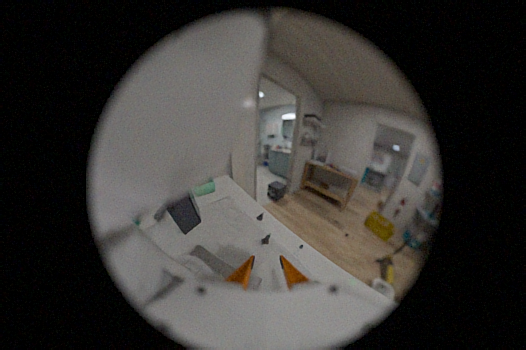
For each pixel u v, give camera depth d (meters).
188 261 0.094
